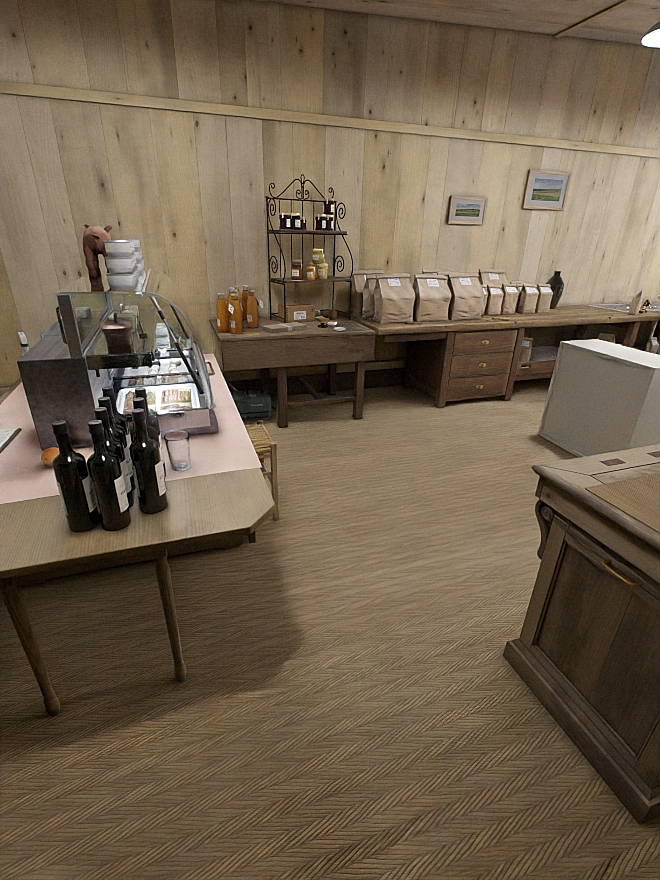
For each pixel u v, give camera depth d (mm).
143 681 1558
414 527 2415
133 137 3192
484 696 1530
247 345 3220
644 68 4198
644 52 4135
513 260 4588
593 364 3051
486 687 1561
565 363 3281
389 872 1102
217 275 3744
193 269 3666
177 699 1500
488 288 4233
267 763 1324
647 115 4405
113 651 1667
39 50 2860
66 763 1314
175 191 3406
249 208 3615
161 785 1266
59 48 2885
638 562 1127
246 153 3453
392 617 1841
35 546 1108
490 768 1322
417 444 3385
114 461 1109
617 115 4304
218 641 1717
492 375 4165
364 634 1759
